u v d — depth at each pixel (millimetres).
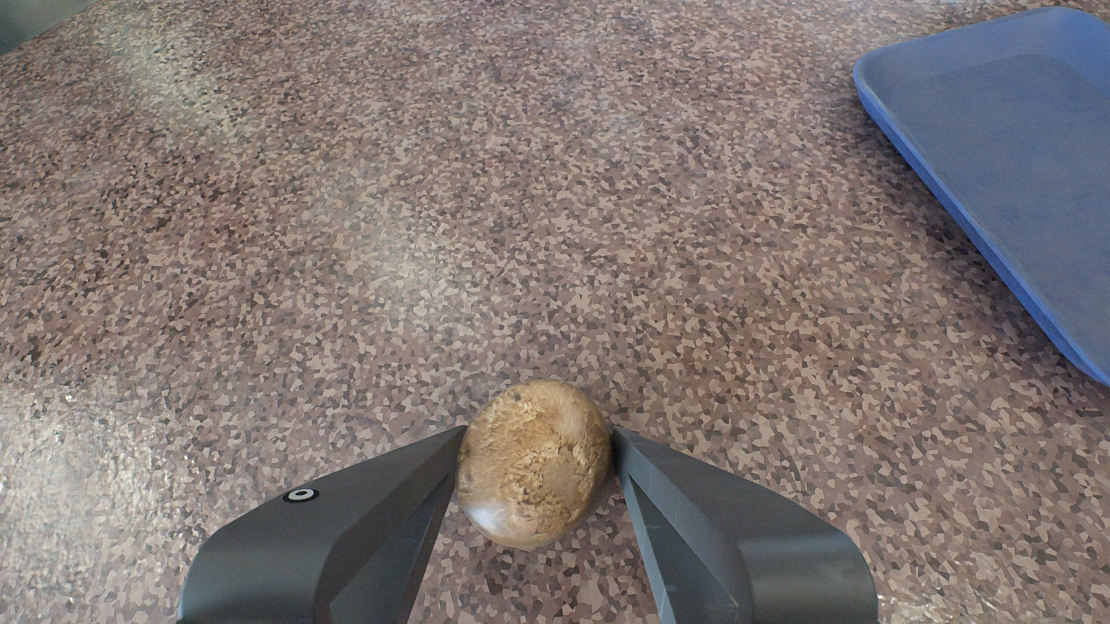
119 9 273
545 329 164
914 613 121
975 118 185
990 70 196
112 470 153
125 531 145
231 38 253
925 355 150
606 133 202
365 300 175
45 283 189
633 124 203
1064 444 136
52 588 139
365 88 227
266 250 188
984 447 137
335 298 176
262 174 207
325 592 63
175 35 258
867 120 194
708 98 207
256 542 64
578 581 130
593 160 196
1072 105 184
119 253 193
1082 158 173
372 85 227
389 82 227
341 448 151
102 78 246
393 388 159
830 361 151
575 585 129
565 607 127
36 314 183
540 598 129
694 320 161
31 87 247
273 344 169
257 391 162
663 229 178
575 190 190
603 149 198
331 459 150
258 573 61
